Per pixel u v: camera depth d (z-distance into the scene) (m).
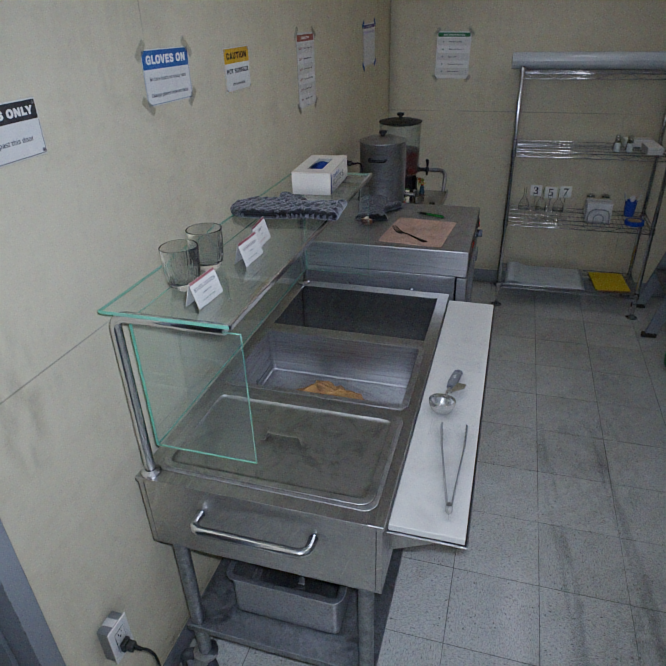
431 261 2.207
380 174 2.893
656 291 4.015
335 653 1.555
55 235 1.125
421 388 1.633
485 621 1.943
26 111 1.020
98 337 1.285
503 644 1.869
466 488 1.306
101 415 1.326
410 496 1.289
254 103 1.913
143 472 1.351
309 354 1.952
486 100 3.751
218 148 1.713
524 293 4.147
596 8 3.346
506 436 2.779
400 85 3.858
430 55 3.719
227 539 1.275
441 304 2.089
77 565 1.301
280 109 2.130
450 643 1.879
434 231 2.356
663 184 3.348
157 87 1.387
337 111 2.811
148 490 1.368
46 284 1.117
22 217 1.042
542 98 3.652
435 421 1.521
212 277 1.175
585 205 3.677
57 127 1.097
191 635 1.902
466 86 3.745
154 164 1.413
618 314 3.828
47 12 1.040
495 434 2.794
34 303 1.093
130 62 1.281
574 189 3.856
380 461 1.366
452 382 1.622
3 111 0.973
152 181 1.414
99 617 1.403
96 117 1.197
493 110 3.768
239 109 1.814
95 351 1.281
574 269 4.070
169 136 1.461
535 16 3.452
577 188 3.847
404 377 1.886
